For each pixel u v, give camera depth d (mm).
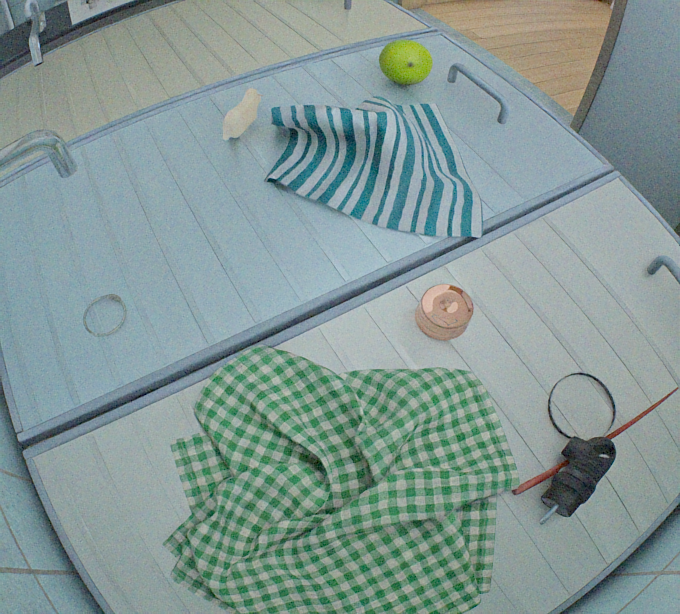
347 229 474
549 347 411
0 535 235
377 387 382
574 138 558
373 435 343
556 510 327
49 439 358
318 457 339
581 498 311
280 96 582
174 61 635
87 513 330
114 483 346
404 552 321
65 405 378
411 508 322
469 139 546
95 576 299
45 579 250
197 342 412
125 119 563
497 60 1717
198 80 603
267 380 385
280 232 472
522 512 336
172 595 298
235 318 424
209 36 671
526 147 543
